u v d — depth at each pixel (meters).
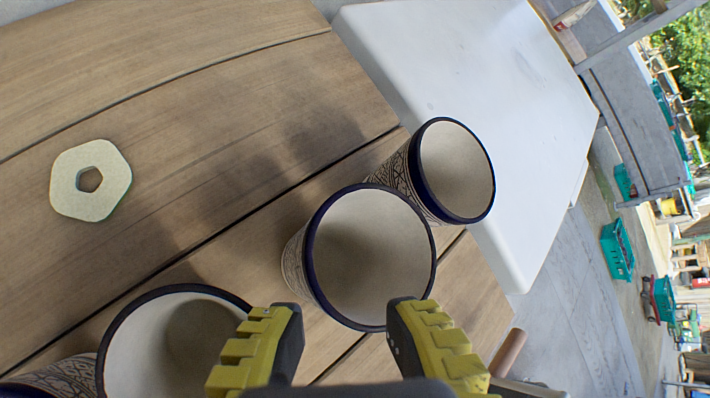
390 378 0.246
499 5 0.643
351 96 0.313
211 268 0.210
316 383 0.219
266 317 0.101
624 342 2.266
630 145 1.929
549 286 1.776
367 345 0.246
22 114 0.166
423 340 0.083
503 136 0.445
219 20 0.268
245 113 0.255
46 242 0.159
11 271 0.142
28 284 0.146
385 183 0.222
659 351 2.878
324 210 0.144
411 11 0.435
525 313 1.591
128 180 0.193
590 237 2.287
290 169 0.260
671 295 2.663
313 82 0.296
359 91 0.320
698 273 5.319
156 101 0.222
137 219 0.195
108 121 0.200
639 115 1.761
